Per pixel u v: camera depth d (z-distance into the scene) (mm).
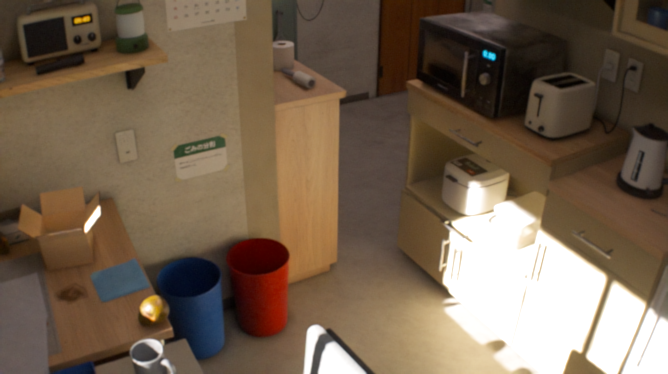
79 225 1873
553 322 2136
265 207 2539
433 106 2491
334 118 2547
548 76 2138
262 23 2158
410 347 2475
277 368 2366
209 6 2025
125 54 1741
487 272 2432
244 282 2360
